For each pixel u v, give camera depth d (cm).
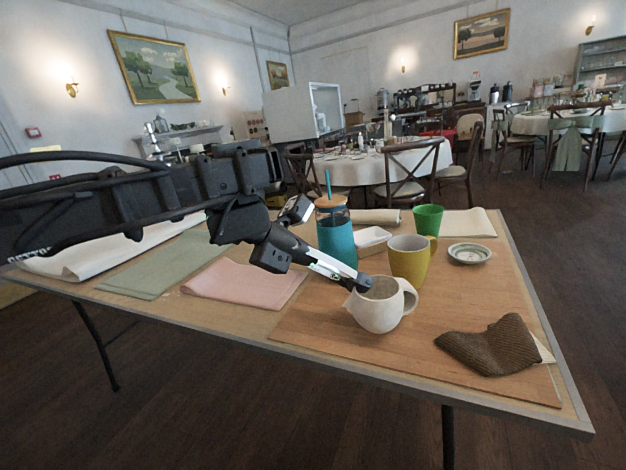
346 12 581.0
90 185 20.2
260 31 563.4
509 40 501.8
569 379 37.2
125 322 195.6
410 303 50.0
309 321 56.0
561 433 32.9
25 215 19.6
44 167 265.7
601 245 191.3
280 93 385.8
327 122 491.0
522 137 354.3
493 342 43.4
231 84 494.3
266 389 128.4
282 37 636.2
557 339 128.2
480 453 92.4
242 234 32.6
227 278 77.4
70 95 281.8
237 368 142.4
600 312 138.3
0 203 18.7
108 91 314.6
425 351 44.9
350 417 110.6
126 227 19.3
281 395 124.4
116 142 324.5
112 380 137.8
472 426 100.4
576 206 254.1
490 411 35.9
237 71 507.1
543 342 43.2
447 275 62.9
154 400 131.9
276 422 113.3
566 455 87.9
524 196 296.2
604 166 346.8
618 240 193.5
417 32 552.8
